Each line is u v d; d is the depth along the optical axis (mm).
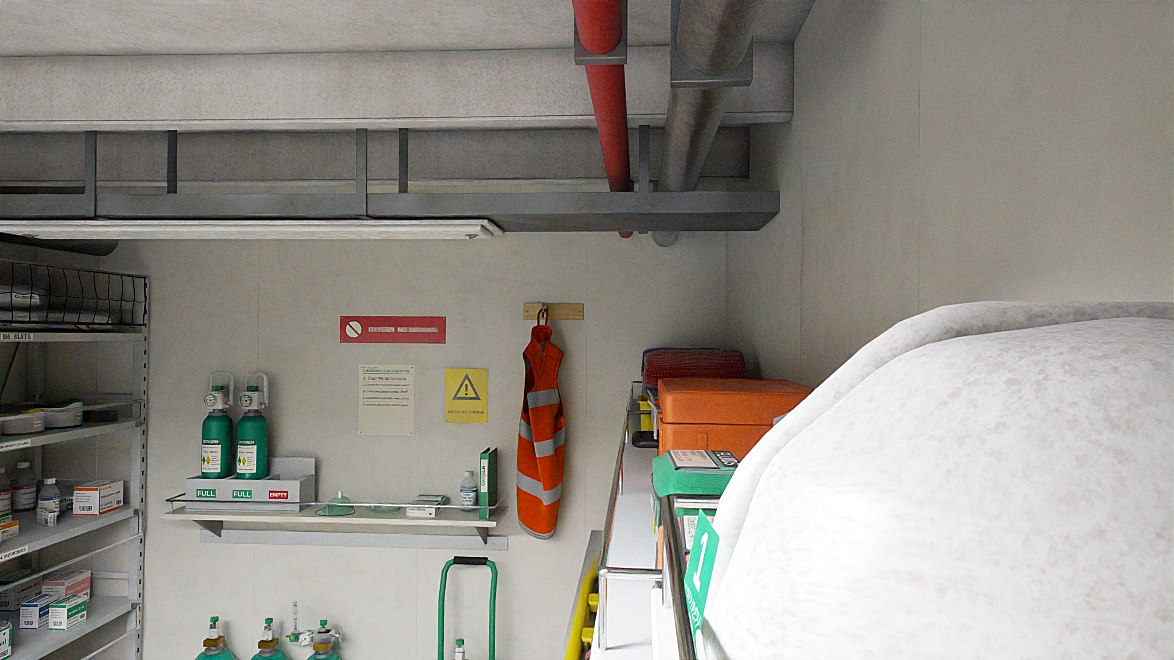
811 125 1390
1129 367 192
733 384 1296
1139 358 194
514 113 1600
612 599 640
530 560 2783
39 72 1686
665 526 352
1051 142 582
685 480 780
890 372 233
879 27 1001
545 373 2647
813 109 1375
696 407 1095
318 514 2633
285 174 2282
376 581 2828
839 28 1202
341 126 1666
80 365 2933
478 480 2802
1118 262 500
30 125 1698
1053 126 580
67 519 2654
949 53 774
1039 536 170
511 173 2227
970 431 195
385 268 2842
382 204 1768
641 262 2765
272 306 2875
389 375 2832
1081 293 541
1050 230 582
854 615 190
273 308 2875
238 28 1516
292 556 2855
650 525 892
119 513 2751
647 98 1578
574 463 2775
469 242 2818
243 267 2887
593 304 2777
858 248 1084
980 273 698
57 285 2945
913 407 212
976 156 709
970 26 726
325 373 2855
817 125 1343
